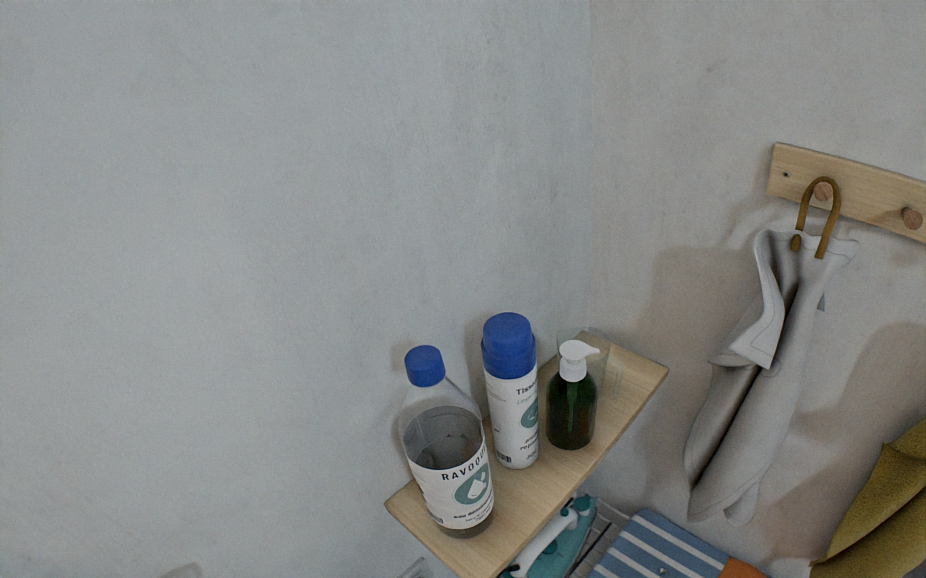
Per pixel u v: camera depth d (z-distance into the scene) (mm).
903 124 325
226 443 352
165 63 232
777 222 475
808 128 401
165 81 236
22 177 190
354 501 499
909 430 392
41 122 189
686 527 857
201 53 245
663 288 641
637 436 836
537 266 608
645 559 767
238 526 385
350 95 335
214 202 288
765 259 424
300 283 362
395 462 530
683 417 727
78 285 234
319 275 373
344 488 479
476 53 410
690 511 705
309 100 313
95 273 241
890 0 278
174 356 299
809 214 442
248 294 330
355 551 532
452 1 368
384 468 519
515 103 472
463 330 539
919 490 372
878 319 425
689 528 852
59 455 244
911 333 398
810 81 376
